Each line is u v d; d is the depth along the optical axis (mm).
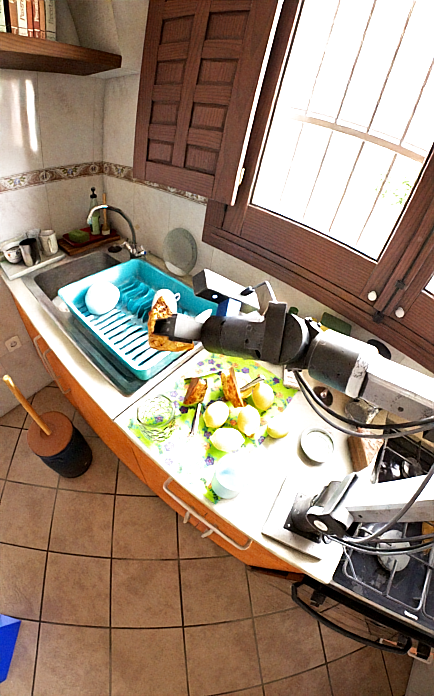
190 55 458
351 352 234
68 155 829
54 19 339
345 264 642
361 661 663
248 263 823
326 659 676
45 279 885
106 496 1090
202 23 388
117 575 834
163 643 661
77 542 884
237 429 593
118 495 1114
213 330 340
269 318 267
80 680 468
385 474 595
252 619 805
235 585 916
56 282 938
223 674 602
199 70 483
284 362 263
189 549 1007
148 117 630
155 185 892
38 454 850
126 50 524
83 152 876
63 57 414
